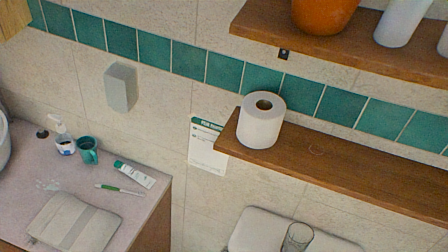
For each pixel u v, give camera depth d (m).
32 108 1.587
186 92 1.195
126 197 1.460
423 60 0.739
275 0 0.844
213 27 1.006
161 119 1.324
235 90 1.116
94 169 1.529
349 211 1.279
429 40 0.771
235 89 1.113
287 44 0.778
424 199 0.975
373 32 0.786
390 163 1.037
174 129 1.333
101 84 1.322
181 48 1.089
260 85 1.071
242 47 1.012
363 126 1.036
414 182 1.004
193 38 1.052
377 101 0.971
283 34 0.778
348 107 1.013
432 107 0.930
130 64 1.207
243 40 0.997
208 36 1.030
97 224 1.345
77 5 1.131
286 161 1.033
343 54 0.749
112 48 1.191
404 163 1.038
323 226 1.383
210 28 1.011
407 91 0.925
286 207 1.388
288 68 1.002
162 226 1.671
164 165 1.500
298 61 0.978
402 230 1.246
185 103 1.228
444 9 0.796
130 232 1.377
